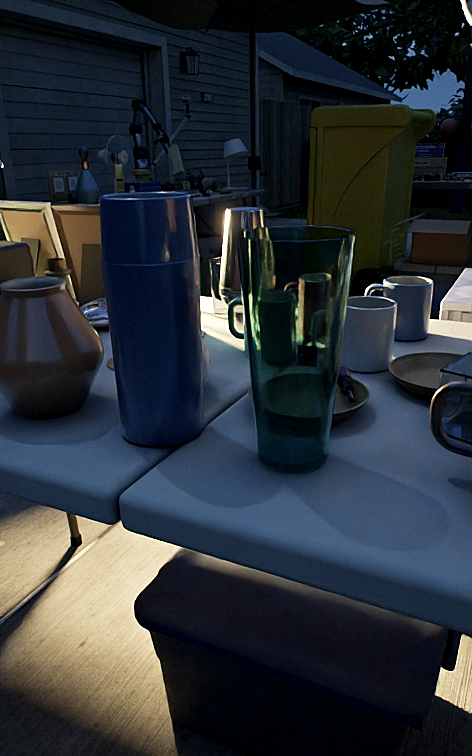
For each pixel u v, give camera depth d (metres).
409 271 3.371
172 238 0.577
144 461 0.628
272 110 10.148
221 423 0.708
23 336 0.672
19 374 0.671
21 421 0.724
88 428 0.702
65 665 1.305
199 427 0.672
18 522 1.813
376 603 0.475
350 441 0.659
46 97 5.706
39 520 1.821
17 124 5.449
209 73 7.770
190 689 1.093
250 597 1.086
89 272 1.202
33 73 5.528
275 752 1.053
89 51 6.130
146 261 0.574
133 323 0.599
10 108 5.356
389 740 0.909
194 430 0.664
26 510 1.873
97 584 1.547
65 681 1.265
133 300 0.589
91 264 1.200
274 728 1.028
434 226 3.151
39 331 0.675
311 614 1.044
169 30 6.887
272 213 9.960
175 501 0.553
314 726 0.978
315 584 0.496
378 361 0.848
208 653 1.006
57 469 0.613
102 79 6.349
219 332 1.060
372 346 0.838
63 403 0.717
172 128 7.214
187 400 0.643
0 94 4.934
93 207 1.149
